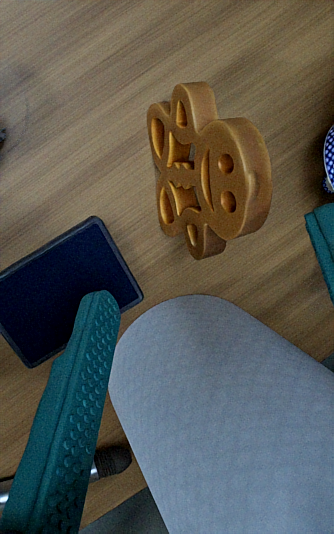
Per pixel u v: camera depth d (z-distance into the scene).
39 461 0.118
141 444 0.232
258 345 0.222
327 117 0.278
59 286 0.267
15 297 0.263
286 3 0.250
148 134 0.258
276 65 0.260
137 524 0.347
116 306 0.176
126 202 0.269
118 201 0.267
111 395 0.299
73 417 0.128
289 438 0.158
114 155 0.258
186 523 0.174
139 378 0.252
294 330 0.326
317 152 0.284
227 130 0.168
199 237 0.219
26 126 0.243
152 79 0.249
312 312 0.325
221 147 0.176
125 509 0.367
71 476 0.118
